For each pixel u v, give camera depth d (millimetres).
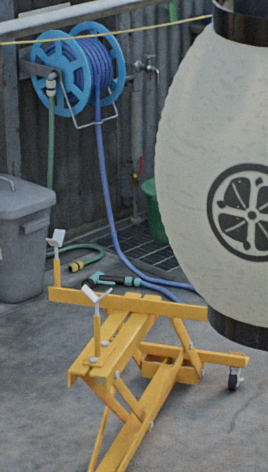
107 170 5457
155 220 5348
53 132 4847
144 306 3703
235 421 4067
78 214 5388
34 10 4888
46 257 5214
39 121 5096
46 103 4889
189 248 795
